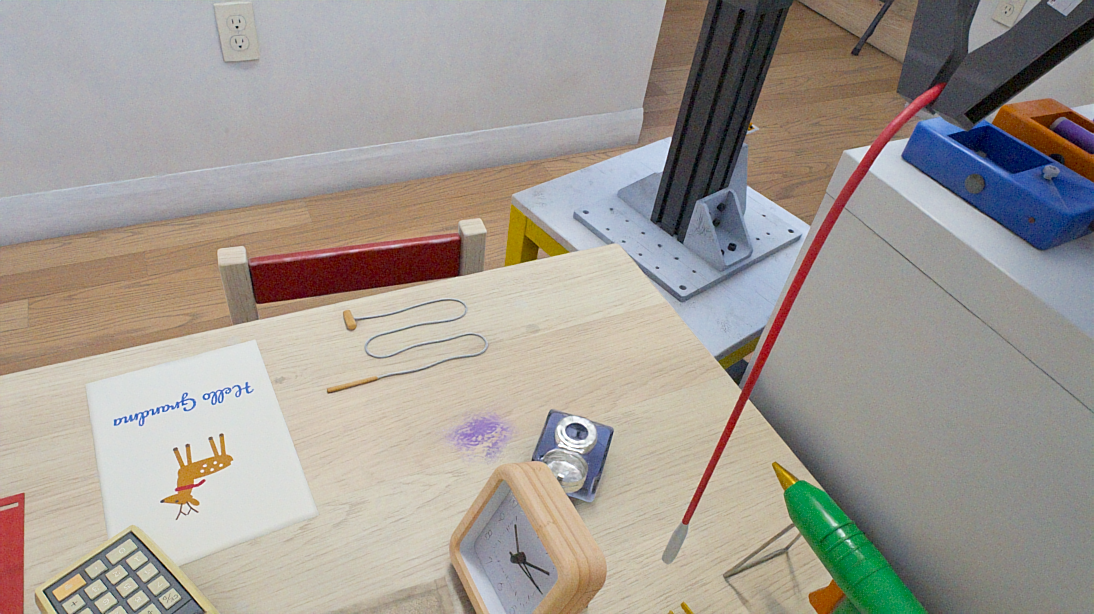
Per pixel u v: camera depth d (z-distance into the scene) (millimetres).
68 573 487
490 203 1809
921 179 545
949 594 567
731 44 796
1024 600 511
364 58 1594
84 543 530
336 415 634
